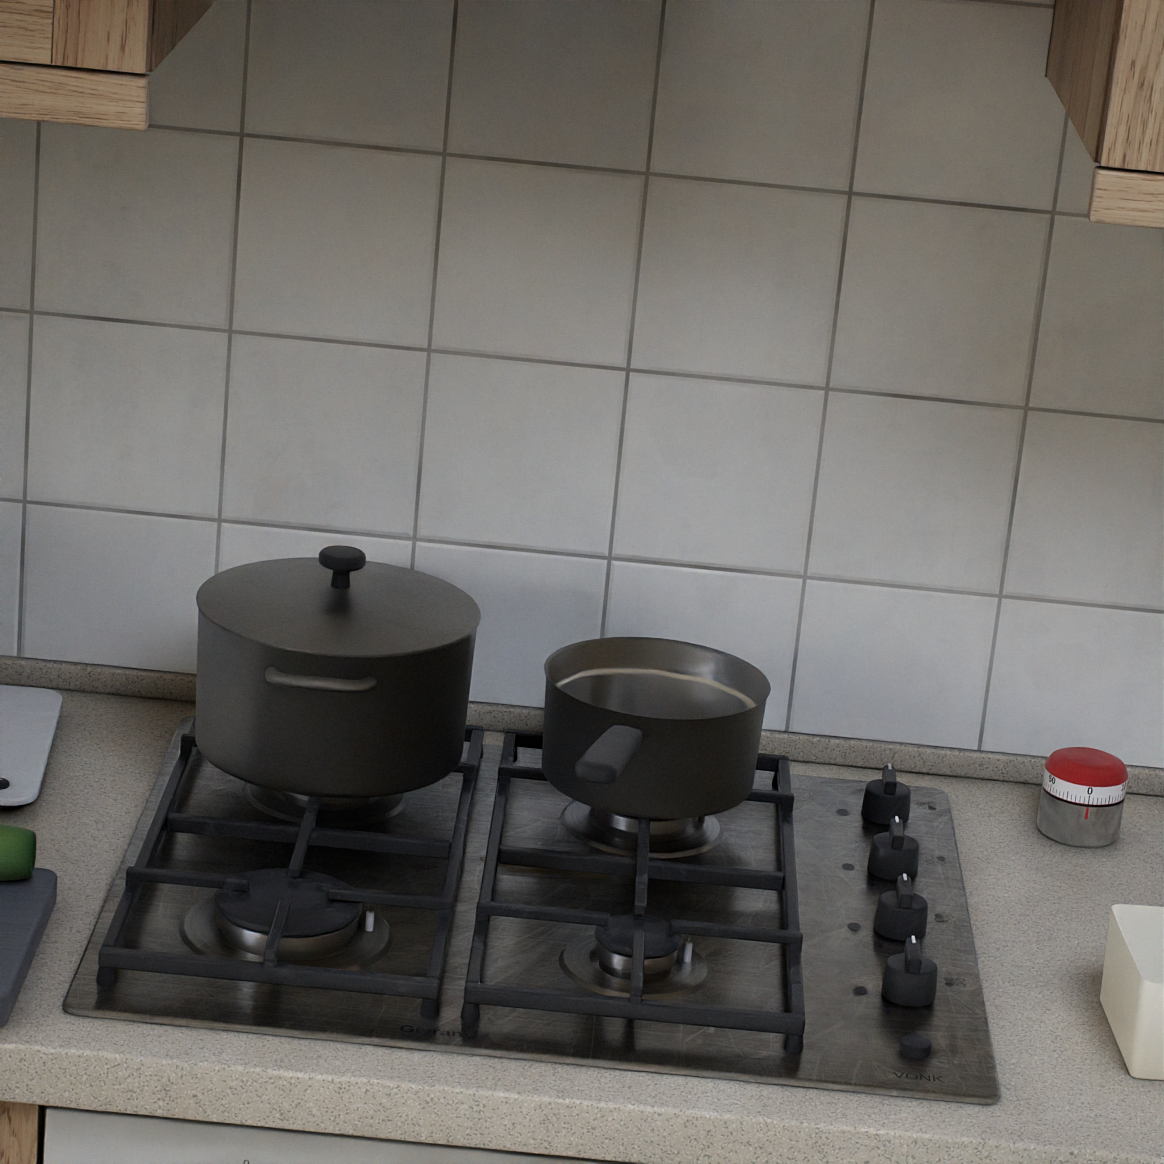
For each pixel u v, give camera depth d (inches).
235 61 96.04
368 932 87.05
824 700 101.67
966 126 95.86
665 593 100.75
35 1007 82.18
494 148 96.58
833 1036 84.08
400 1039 81.82
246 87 96.27
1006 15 94.80
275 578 94.84
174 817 91.04
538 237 97.37
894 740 102.00
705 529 100.05
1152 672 100.98
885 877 93.61
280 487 100.13
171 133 96.79
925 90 95.57
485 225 97.32
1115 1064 84.54
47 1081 80.48
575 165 96.65
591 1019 83.76
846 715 101.80
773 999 85.78
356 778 91.78
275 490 100.16
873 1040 84.07
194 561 100.98
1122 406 98.35
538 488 99.83
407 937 87.32
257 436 99.64
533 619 101.18
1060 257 96.99
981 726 101.75
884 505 99.60
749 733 93.16
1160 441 98.65
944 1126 80.55
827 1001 85.96
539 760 99.78
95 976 83.55
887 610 100.66
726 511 99.85
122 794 95.14
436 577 96.94
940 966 88.58
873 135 96.04
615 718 91.70
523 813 95.85
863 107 95.79
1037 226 96.72
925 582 100.33
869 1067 82.63
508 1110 80.27
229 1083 80.32
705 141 96.28
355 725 91.18
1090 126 84.79
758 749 94.65
